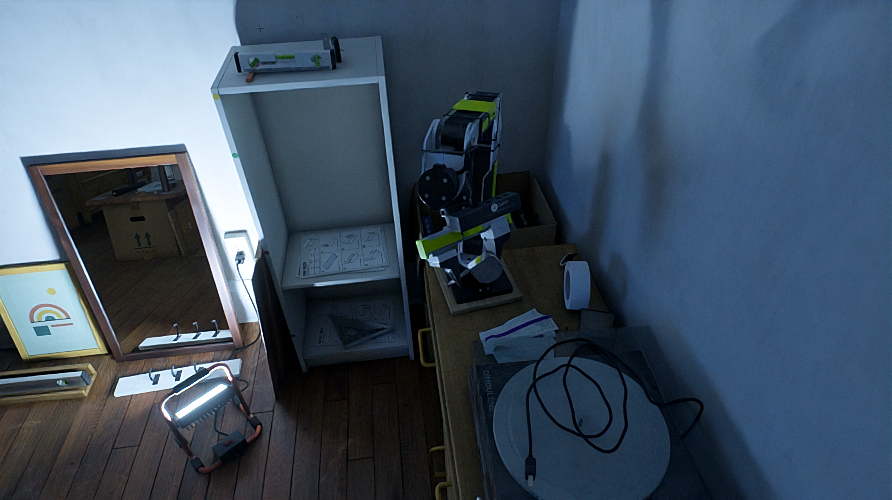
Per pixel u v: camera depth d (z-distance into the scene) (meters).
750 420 0.834
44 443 1.736
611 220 1.305
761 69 0.730
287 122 1.602
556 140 1.680
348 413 1.792
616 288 1.317
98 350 1.997
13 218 1.727
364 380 1.891
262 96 1.542
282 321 1.877
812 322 0.684
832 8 0.605
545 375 0.935
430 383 1.874
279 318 1.815
